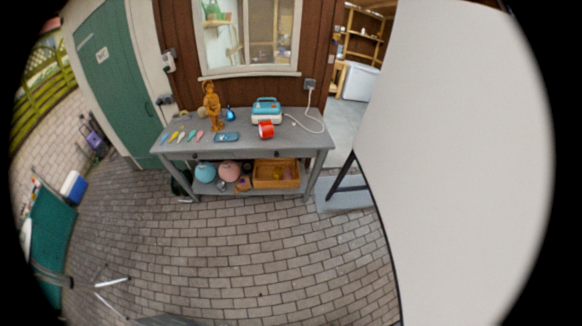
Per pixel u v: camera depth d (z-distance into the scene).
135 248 0.916
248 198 1.458
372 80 2.669
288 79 0.962
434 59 0.251
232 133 0.866
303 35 0.726
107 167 1.524
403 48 0.367
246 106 1.098
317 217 1.351
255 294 0.874
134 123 1.037
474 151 0.179
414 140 0.416
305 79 0.929
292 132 0.901
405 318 0.252
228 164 1.245
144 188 1.397
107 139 1.800
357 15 2.017
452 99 0.231
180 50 0.694
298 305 0.823
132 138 1.167
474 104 0.160
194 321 0.624
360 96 2.997
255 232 1.236
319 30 0.694
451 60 0.190
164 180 1.509
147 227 1.100
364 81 2.705
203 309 0.720
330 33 0.708
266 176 1.395
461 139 0.221
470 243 0.150
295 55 0.818
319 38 0.733
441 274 0.207
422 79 0.329
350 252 1.115
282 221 1.318
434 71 0.268
